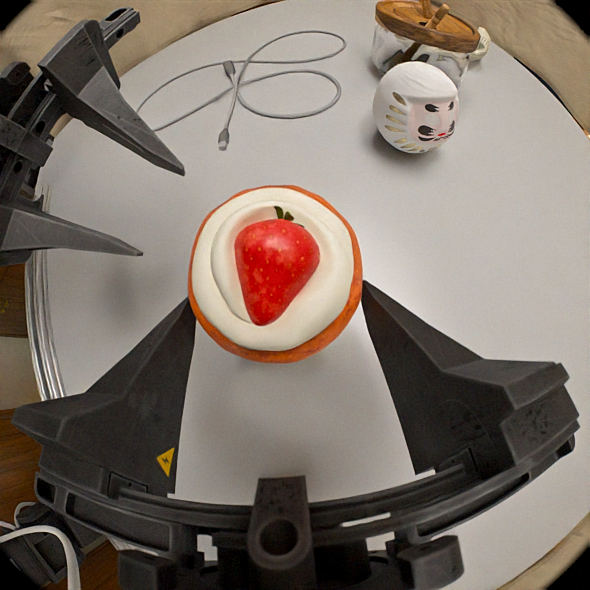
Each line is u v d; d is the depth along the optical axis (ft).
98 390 0.184
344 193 0.672
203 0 0.856
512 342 0.530
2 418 2.304
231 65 0.809
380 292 0.313
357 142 0.694
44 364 0.705
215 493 0.590
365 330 0.608
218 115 0.807
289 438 0.591
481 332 0.554
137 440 0.189
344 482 0.547
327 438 0.577
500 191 0.597
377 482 0.532
